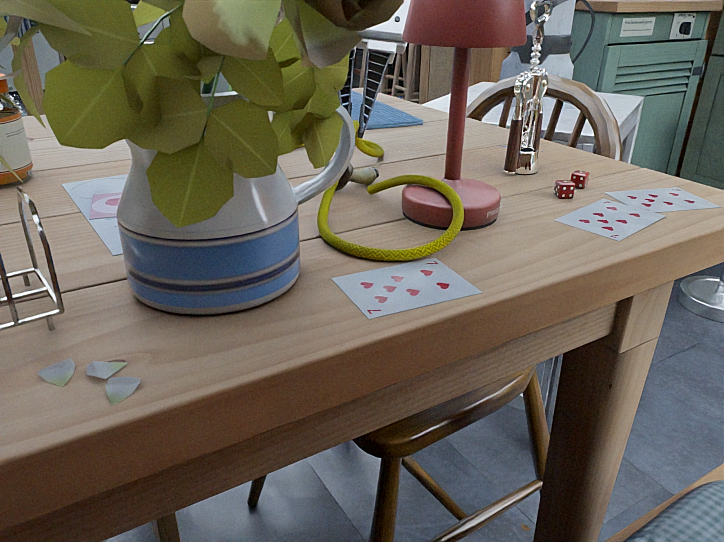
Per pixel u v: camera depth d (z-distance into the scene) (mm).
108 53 254
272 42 288
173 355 342
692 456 1328
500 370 544
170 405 302
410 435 730
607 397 652
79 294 405
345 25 250
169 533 1002
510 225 531
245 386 321
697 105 2640
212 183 286
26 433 282
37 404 301
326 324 374
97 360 336
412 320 380
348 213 552
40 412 296
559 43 1167
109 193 589
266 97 287
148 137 274
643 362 663
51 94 258
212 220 356
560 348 583
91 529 378
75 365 331
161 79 268
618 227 528
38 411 296
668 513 586
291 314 385
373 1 253
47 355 340
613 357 632
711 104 2587
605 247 489
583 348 665
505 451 1335
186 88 271
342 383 358
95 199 573
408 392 488
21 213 392
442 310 392
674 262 512
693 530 556
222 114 278
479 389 813
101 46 254
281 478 1254
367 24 261
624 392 668
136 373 326
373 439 726
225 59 275
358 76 4944
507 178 657
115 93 264
